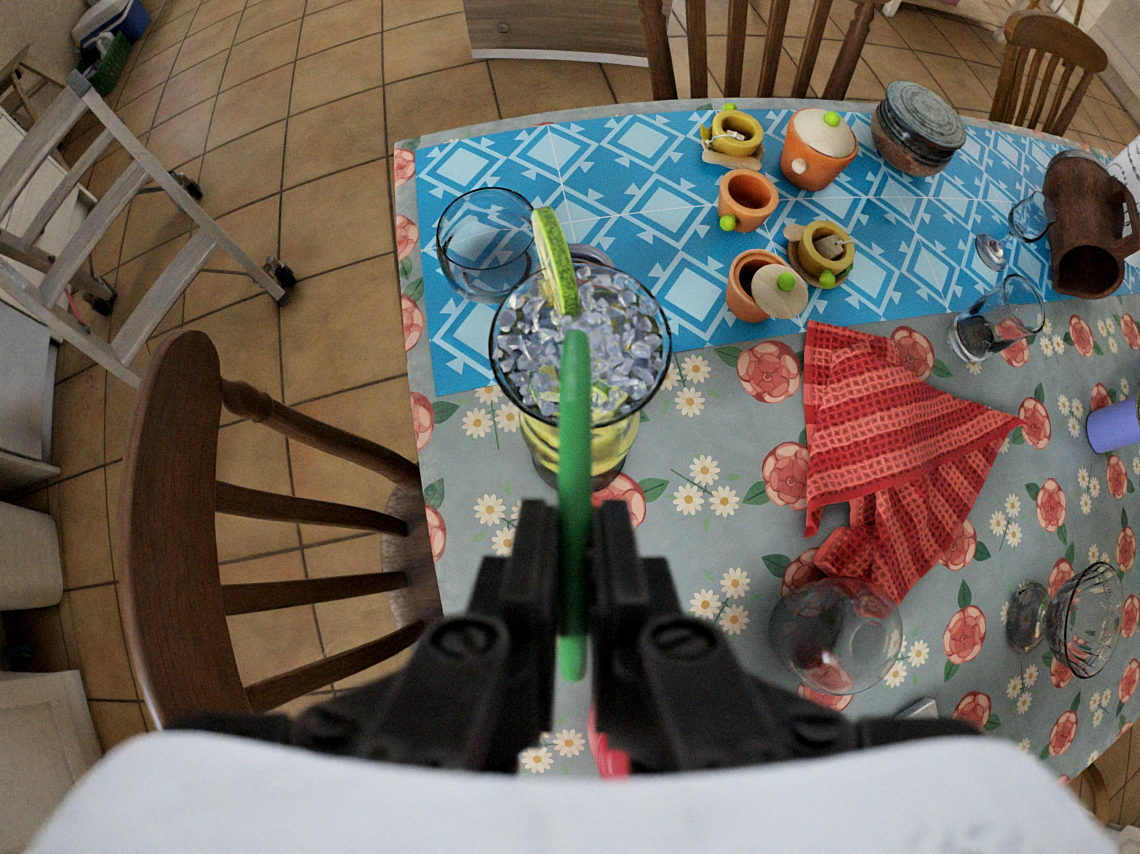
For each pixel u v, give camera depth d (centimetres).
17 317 99.4
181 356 38.6
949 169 52.6
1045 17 52.9
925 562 42.5
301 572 114.8
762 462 44.6
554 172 50.3
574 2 124.5
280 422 51.5
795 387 46.0
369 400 123.7
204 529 39.9
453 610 41.7
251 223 134.8
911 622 41.6
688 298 47.5
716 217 49.5
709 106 52.9
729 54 67.6
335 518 57.5
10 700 68.7
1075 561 42.5
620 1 122.8
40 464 108.1
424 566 72.9
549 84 145.6
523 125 51.8
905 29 162.9
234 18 161.5
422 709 5.6
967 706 39.6
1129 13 118.5
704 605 42.0
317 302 129.0
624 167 50.6
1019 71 66.6
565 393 11.3
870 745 5.6
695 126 52.1
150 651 30.3
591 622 10.8
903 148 46.6
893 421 42.0
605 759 30.0
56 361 125.5
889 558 40.7
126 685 105.4
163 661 31.2
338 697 6.2
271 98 146.7
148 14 165.7
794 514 43.7
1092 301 49.7
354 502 118.6
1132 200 35.5
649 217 49.3
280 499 50.8
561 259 21.9
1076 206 41.8
